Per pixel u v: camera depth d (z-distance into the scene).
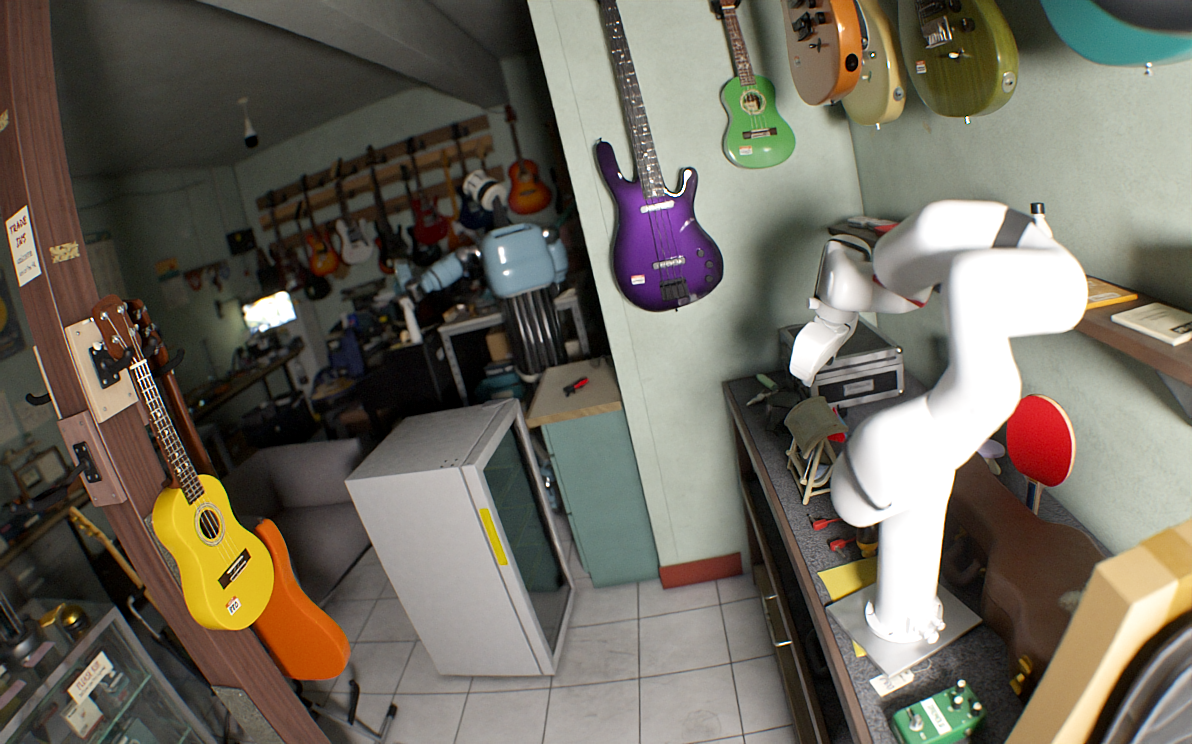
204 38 2.108
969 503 0.833
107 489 0.744
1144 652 0.325
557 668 1.897
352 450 2.423
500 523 1.675
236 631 0.944
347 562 2.221
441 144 4.994
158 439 0.759
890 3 1.069
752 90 1.495
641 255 1.644
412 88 4.811
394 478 1.630
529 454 2.047
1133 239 0.579
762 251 1.753
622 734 1.563
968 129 0.958
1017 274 0.430
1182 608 0.308
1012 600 0.632
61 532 2.191
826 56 0.891
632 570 2.251
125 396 0.785
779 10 1.489
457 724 1.705
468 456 1.639
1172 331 0.444
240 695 0.906
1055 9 0.465
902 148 1.290
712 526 2.090
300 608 1.093
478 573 1.716
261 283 5.181
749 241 1.745
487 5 3.190
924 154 1.184
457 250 2.711
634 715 1.627
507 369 3.587
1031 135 0.759
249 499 2.314
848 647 0.767
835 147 1.628
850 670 0.724
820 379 1.479
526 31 4.021
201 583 0.777
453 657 1.883
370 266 5.405
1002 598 0.655
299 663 1.161
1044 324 0.447
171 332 4.022
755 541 2.007
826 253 0.869
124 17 1.520
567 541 2.665
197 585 0.778
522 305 2.628
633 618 2.071
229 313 4.863
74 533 2.674
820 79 0.959
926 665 0.681
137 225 3.669
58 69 1.557
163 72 2.229
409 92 4.825
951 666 0.661
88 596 2.260
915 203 1.311
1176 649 0.279
